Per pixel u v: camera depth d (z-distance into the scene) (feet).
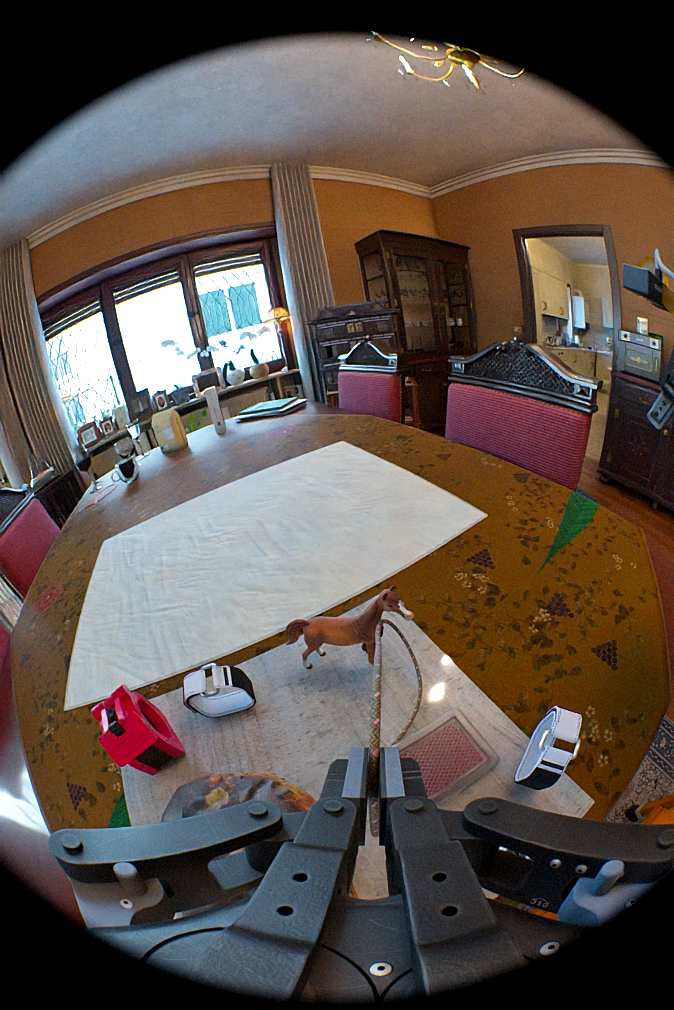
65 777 0.508
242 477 2.541
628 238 2.329
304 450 2.814
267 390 8.161
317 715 0.833
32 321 3.287
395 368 3.292
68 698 0.844
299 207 5.090
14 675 0.886
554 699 0.681
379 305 5.706
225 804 0.405
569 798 0.392
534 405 1.851
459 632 1.006
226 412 7.623
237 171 3.841
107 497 3.005
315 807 0.170
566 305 10.803
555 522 1.377
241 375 7.411
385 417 3.642
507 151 2.608
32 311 3.168
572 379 1.530
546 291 9.641
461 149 3.132
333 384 7.032
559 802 0.397
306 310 7.017
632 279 0.353
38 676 0.921
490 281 7.067
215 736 0.780
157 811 0.512
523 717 0.673
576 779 0.433
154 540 1.913
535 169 2.828
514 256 5.738
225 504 2.163
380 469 2.204
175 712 0.854
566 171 2.156
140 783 0.589
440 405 9.217
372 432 2.940
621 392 4.293
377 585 1.283
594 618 0.861
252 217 5.052
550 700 0.684
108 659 1.062
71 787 0.481
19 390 3.938
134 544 1.919
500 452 2.227
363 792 0.196
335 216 5.896
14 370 3.613
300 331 7.091
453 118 1.827
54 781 0.468
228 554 1.638
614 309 4.062
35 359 3.857
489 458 2.090
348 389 4.170
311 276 6.443
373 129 2.702
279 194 4.584
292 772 0.672
